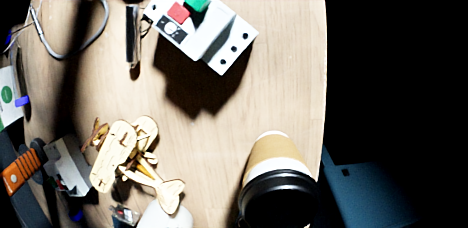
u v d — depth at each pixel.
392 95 1.119
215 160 0.268
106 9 0.203
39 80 0.242
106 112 0.254
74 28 0.215
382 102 1.139
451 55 0.973
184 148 0.264
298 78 0.228
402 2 0.914
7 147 0.284
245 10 0.207
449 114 1.125
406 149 1.004
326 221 0.555
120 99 0.246
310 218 0.159
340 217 0.450
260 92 0.236
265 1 0.203
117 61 0.230
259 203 0.155
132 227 0.289
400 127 0.960
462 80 1.020
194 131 0.256
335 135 0.992
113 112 0.253
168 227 0.251
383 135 0.981
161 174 0.281
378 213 0.413
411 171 0.524
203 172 0.275
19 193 0.299
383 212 0.412
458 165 0.470
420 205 0.389
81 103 0.251
